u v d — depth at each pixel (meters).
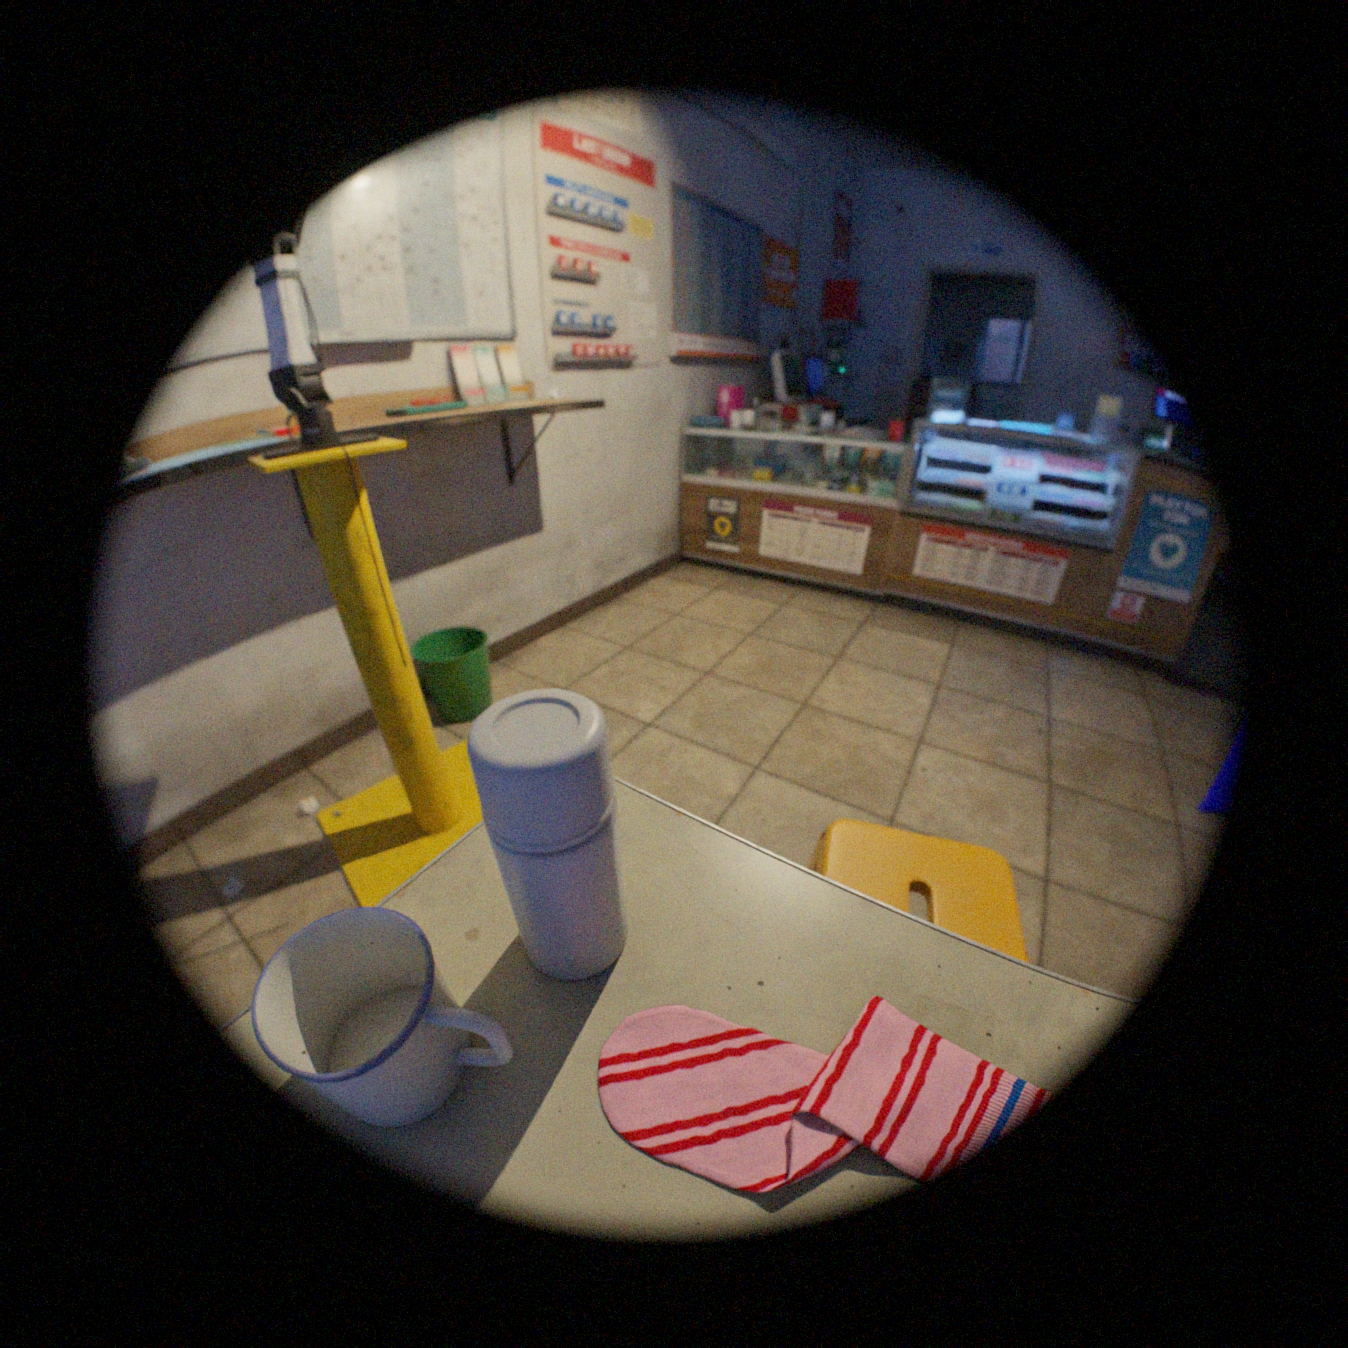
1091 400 3.774
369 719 1.679
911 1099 0.221
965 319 6.622
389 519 1.557
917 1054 0.244
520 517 2.005
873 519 2.373
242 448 0.904
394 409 1.352
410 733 1.134
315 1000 0.240
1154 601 1.834
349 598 0.948
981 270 3.788
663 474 2.737
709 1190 0.198
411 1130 0.215
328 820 1.322
